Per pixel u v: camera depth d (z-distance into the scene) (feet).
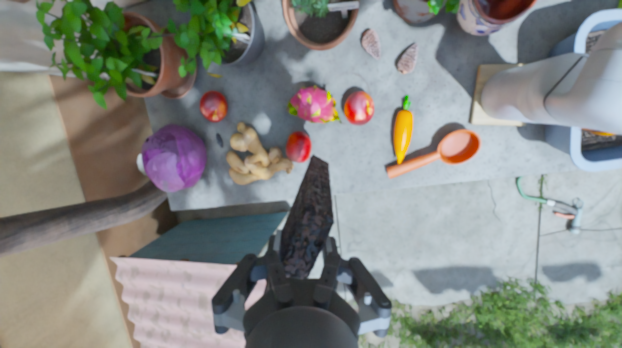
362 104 1.931
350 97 1.987
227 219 5.441
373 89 2.100
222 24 1.573
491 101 1.778
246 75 2.270
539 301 4.963
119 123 4.870
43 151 3.713
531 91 1.357
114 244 4.596
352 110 1.958
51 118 3.841
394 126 2.132
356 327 0.578
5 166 3.291
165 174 2.086
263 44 2.146
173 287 3.781
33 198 3.560
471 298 5.180
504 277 4.986
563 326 4.926
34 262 3.515
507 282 4.996
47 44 1.419
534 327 4.885
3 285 3.175
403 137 2.006
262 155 2.294
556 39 1.803
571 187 4.431
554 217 4.585
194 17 1.539
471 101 1.986
